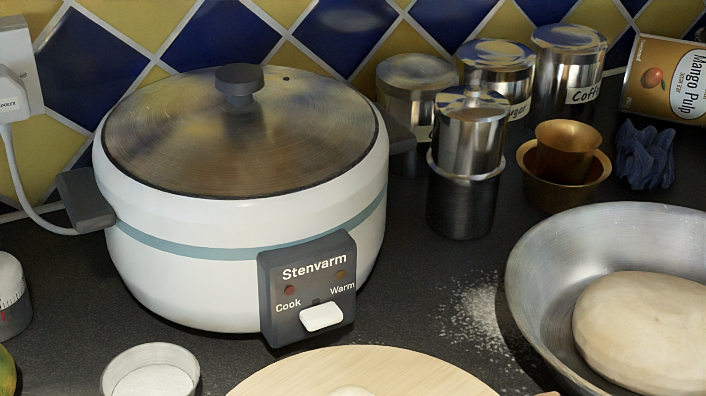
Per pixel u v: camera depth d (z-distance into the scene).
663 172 0.949
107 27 0.820
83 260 0.818
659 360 0.656
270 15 0.895
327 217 0.664
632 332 0.666
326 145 0.689
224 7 0.865
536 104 1.024
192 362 0.661
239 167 0.657
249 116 0.701
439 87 0.893
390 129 0.791
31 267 0.808
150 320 0.750
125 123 0.718
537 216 0.895
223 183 0.647
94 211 0.672
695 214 0.798
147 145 0.683
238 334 0.737
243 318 0.692
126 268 0.709
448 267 0.821
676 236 0.803
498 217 0.892
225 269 0.661
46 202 0.884
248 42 0.898
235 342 0.729
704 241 0.794
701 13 1.216
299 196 0.646
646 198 0.928
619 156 0.955
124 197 0.660
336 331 0.743
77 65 0.824
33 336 0.730
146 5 0.826
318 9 0.918
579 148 0.911
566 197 0.875
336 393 0.594
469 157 0.800
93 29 0.813
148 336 0.733
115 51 0.835
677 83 1.007
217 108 0.710
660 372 0.657
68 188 0.698
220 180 0.649
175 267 0.669
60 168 0.871
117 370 0.661
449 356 0.721
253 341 0.731
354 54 0.969
